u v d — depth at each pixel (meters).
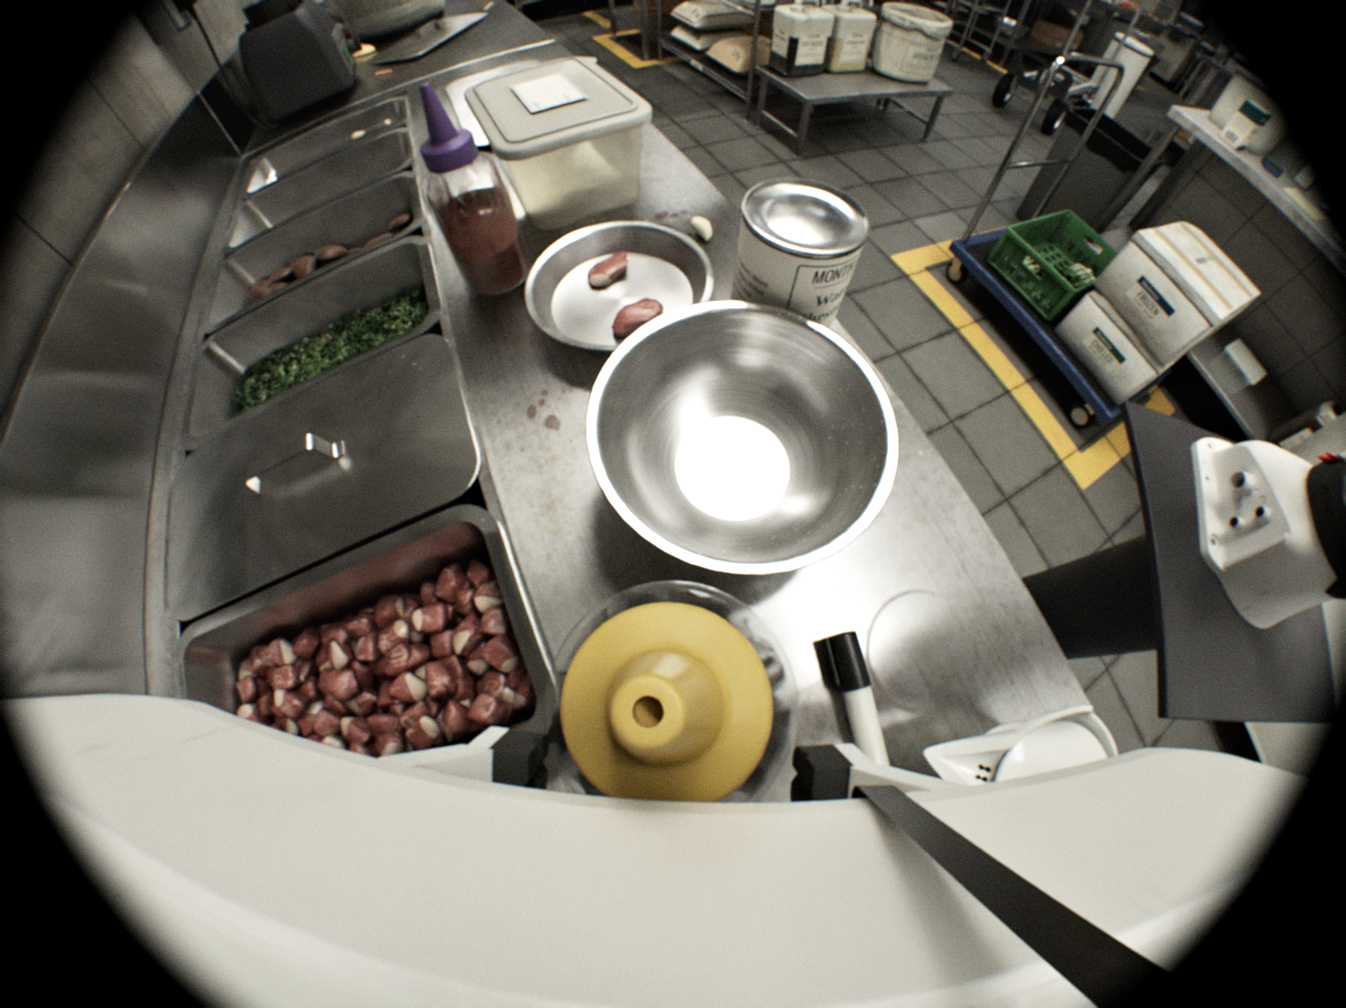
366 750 0.275
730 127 2.093
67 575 0.207
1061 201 1.550
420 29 0.766
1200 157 1.105
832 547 0.219
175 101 0.443
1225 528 0.309
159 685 0.245
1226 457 0.326
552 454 0.324
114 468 0.279
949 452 1.277
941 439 1.296
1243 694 0.254
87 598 0.218
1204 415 1.329
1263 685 0.254
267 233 0.485
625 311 0.356
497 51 0.711
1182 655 0.278
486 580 0.331
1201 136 0.830
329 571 0.291
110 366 0.294
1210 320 0.776
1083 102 2.621
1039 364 1.421
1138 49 1.955
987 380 1.389
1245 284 0.822
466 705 0.307
